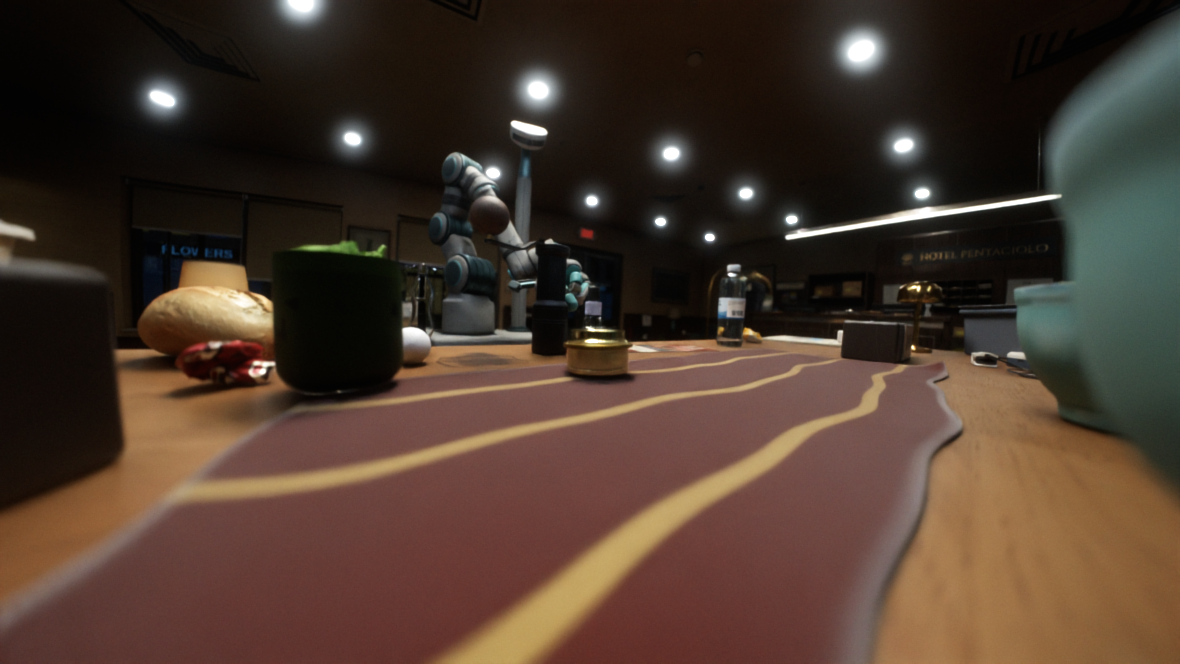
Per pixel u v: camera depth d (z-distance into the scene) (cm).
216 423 12.2
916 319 69.8
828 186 321.6
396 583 5.8
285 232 289.5
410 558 6.5
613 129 249.3
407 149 285.6
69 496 6.6
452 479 10.1
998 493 9.2
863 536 7.4
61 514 6.1
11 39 144.4
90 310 7.4
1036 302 16.8
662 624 5.2
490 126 248.8
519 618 5.2
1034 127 174.8
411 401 18.1
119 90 172.2
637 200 411.9
